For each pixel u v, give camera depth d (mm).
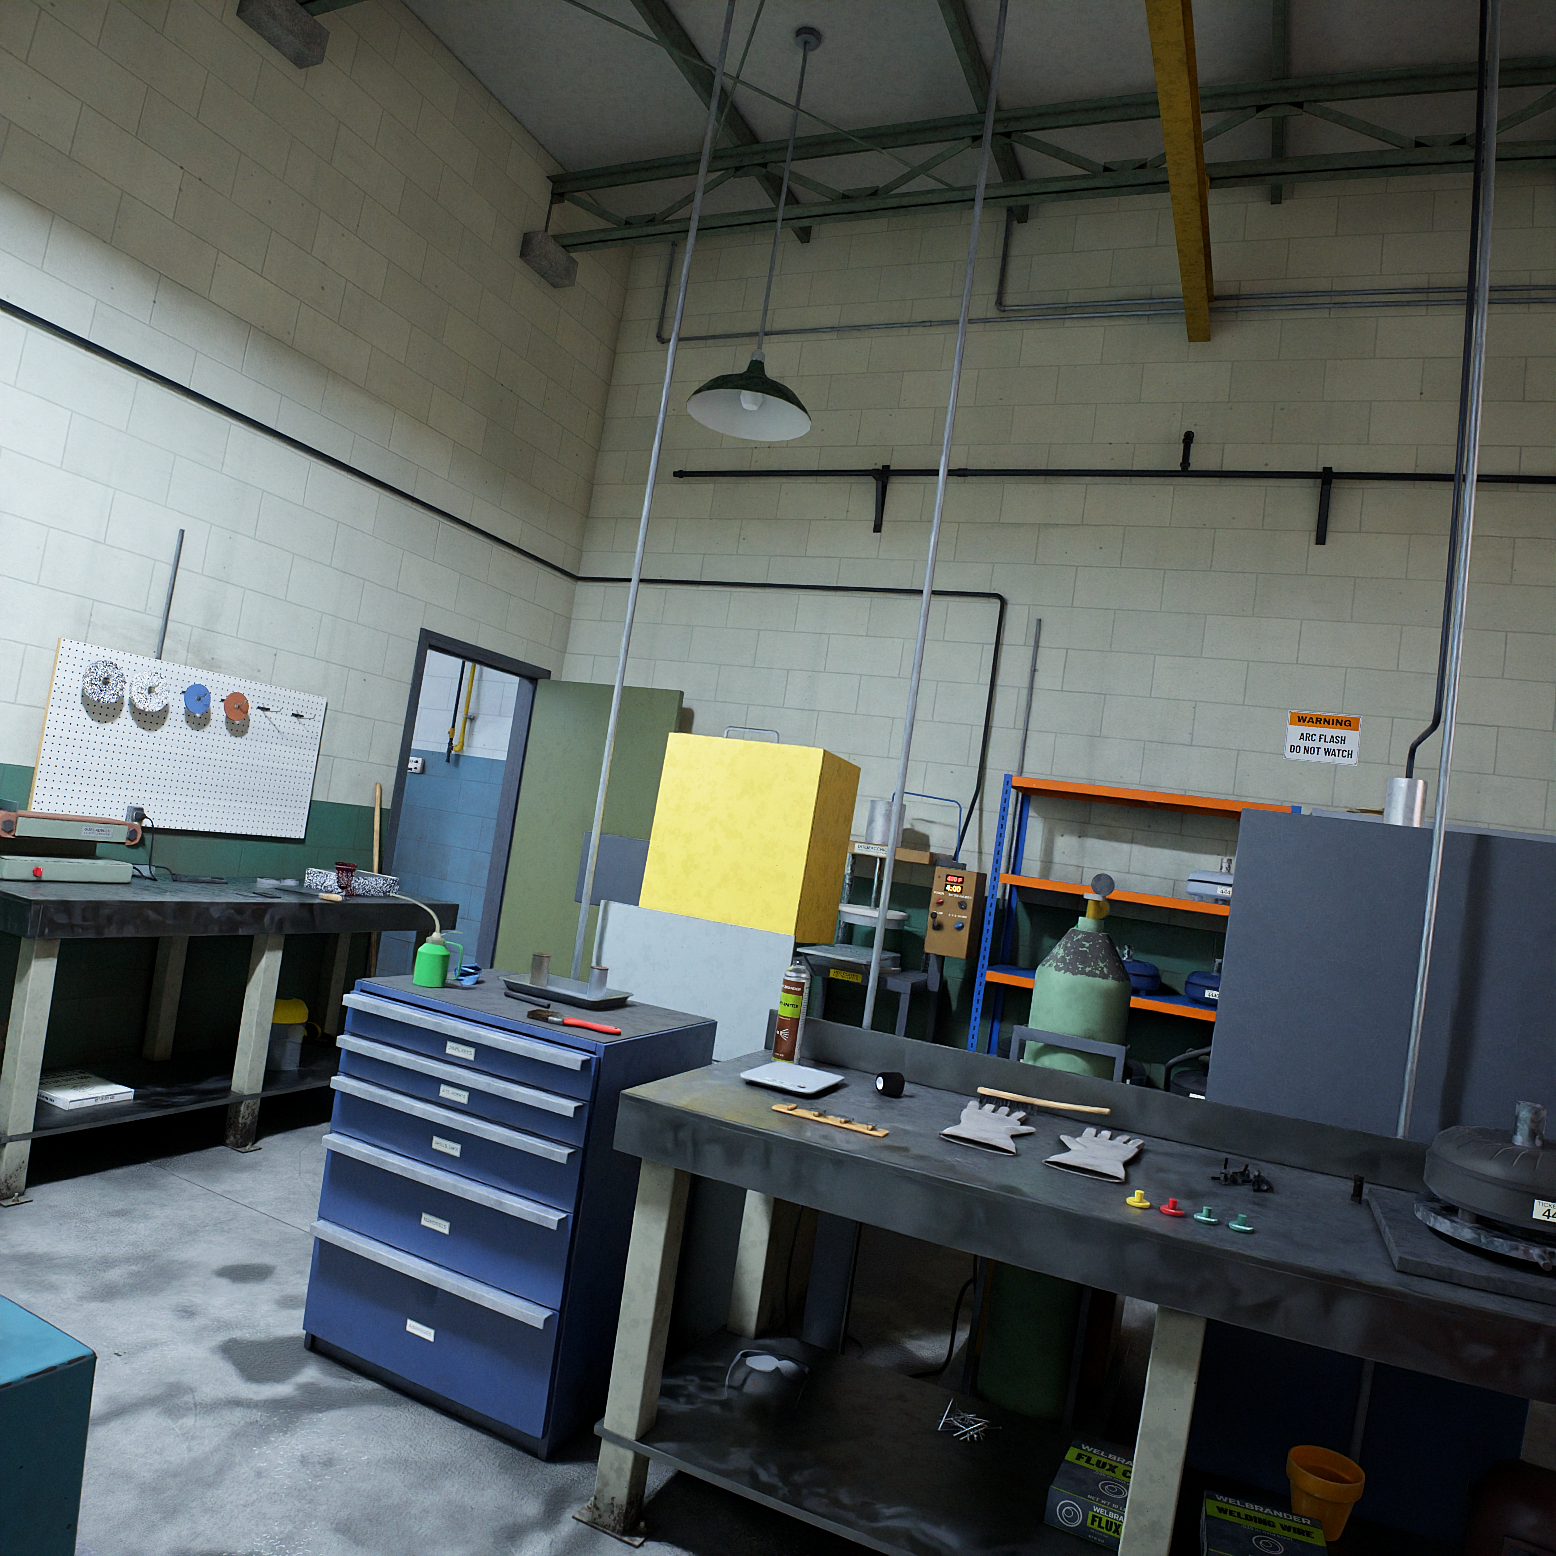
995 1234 1755
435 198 4901
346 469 4634
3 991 3516
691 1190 2711
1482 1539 1686
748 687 5744
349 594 4733
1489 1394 2066
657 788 5595
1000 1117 2204
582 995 2789
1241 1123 2227
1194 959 4713
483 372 5346
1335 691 4603
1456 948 2172
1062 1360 2431
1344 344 4735
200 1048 4264
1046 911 4995
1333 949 2266
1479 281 2232
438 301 5005
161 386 3803
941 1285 3488
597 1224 2309
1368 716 4539
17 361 3331
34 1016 3019
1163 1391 1654
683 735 3057
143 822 3914
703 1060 2694
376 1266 2419
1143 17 4078
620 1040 2330
